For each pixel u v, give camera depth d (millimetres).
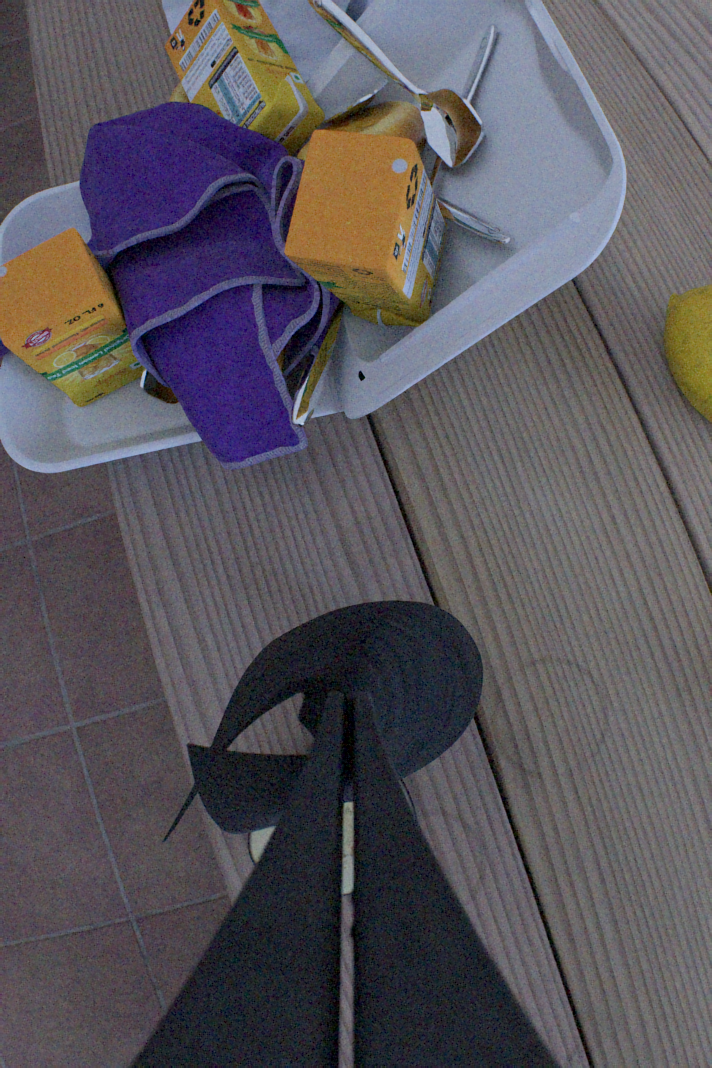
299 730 351
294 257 249
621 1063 303
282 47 351
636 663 358
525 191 301
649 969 316
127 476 385
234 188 334
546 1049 75
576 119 266
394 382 324
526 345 403
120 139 346
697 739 347
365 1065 75
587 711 352
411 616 265
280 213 293
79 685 1187
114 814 1132
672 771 343
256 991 84
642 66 471
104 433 387
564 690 355
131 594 1228
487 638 362
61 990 1050
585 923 324
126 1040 1029
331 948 92
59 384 346
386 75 344
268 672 252
